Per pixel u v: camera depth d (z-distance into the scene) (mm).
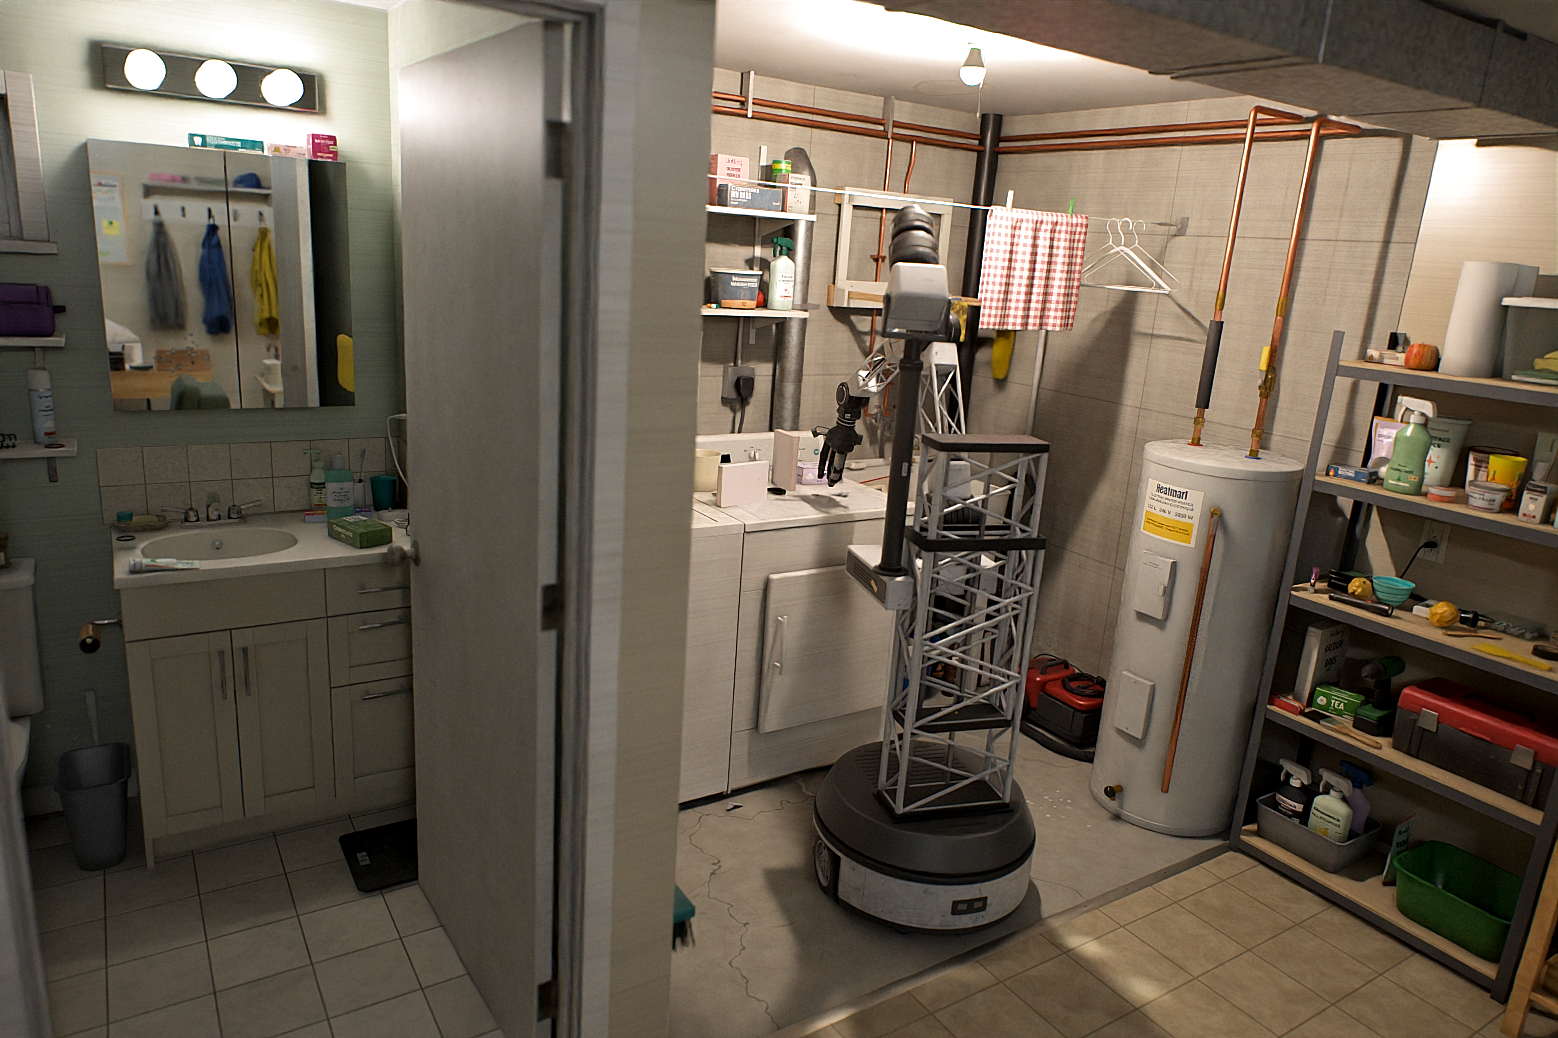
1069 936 2717
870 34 2779
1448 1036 2449
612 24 1517
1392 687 3067
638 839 1942
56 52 2537
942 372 2752
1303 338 3202
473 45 1833
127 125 2651
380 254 3058
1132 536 3251
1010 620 2664
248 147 2747
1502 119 2367
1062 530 4089
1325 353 3148
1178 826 3232
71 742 2940
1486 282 2504
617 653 1797
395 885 2723
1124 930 2758
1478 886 2853
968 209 4235
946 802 2709
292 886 2696
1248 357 3362
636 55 1548
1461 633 2655
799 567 3186
